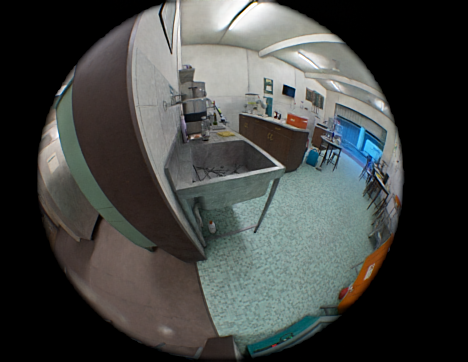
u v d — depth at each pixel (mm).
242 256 883
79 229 443
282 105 3103
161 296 486
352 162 2411
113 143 159
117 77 79
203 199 576
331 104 2848
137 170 218
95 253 548
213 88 2416
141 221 327
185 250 583
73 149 152
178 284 635
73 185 509
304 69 1872
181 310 402
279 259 791
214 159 979
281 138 1674
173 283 635
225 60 1887
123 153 182
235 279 697
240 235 1074
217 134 1081
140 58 109
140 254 817
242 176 502
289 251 833
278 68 2138
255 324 257
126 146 177
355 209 898
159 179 314
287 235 989
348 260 371
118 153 177
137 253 817
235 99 2747
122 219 482
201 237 794
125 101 122
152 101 272
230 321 326
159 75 302
